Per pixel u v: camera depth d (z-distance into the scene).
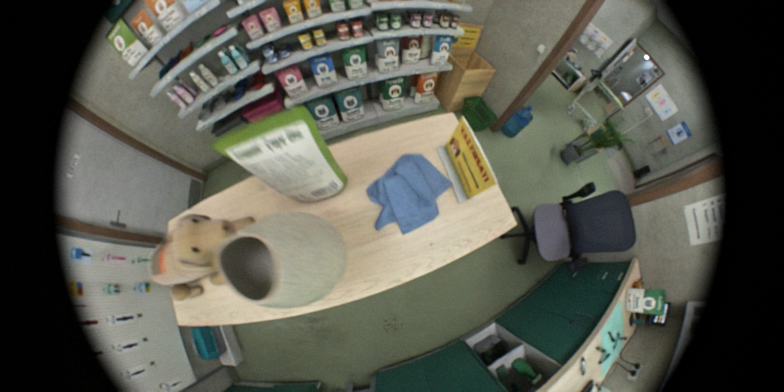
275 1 0.562
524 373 0.502
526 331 0.735
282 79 0.928
